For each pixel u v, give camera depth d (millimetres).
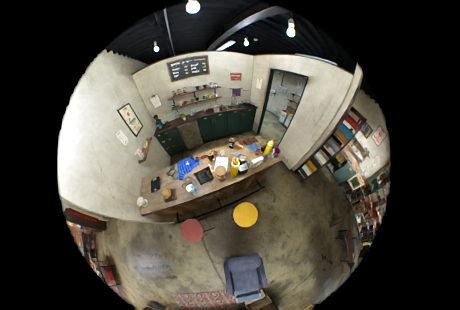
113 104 392
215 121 2016
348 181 986
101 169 304
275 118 3526
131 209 548
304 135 1213
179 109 1763
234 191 1428
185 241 1165
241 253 1036
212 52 901
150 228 1222
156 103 1356
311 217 1171
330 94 410
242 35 567
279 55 654
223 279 728
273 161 992
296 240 988
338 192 1266
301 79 1537
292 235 1072
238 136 2688
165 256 920
